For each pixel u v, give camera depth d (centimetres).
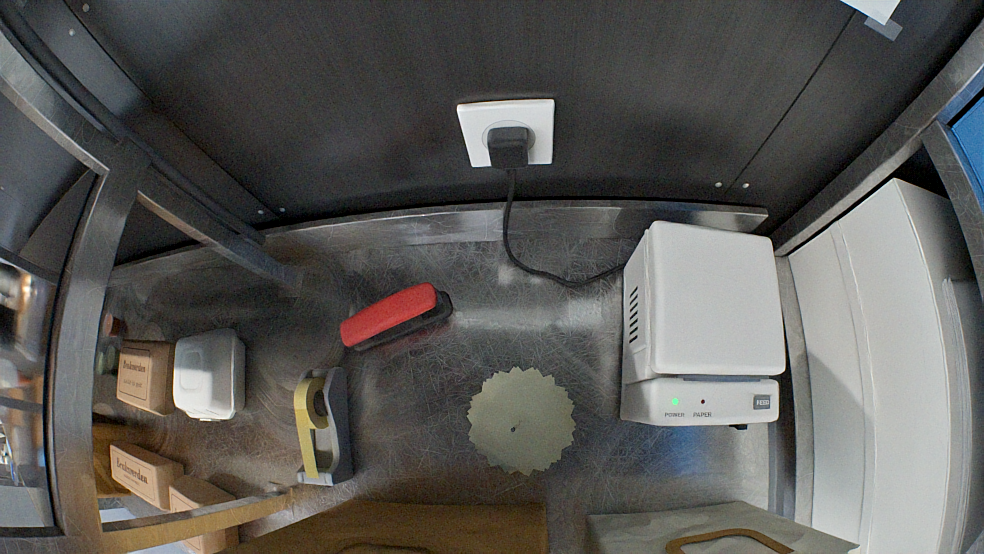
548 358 42.5
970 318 16.8
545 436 37.5
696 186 38.4
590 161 34.8
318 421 36.1
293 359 42.9
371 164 33.1
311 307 45.0
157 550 96.9
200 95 17.9
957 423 15.2
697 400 28.4
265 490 37.4
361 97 24.1
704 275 30.3
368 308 39.3
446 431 40.3
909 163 25.1
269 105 22.1
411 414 40.9
